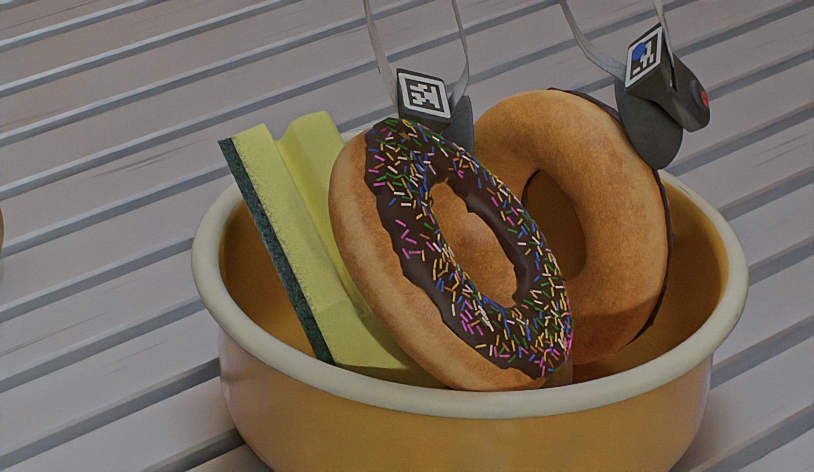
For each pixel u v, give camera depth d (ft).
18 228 3.133
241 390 2.602
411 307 2.353
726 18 3.813
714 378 2.895
